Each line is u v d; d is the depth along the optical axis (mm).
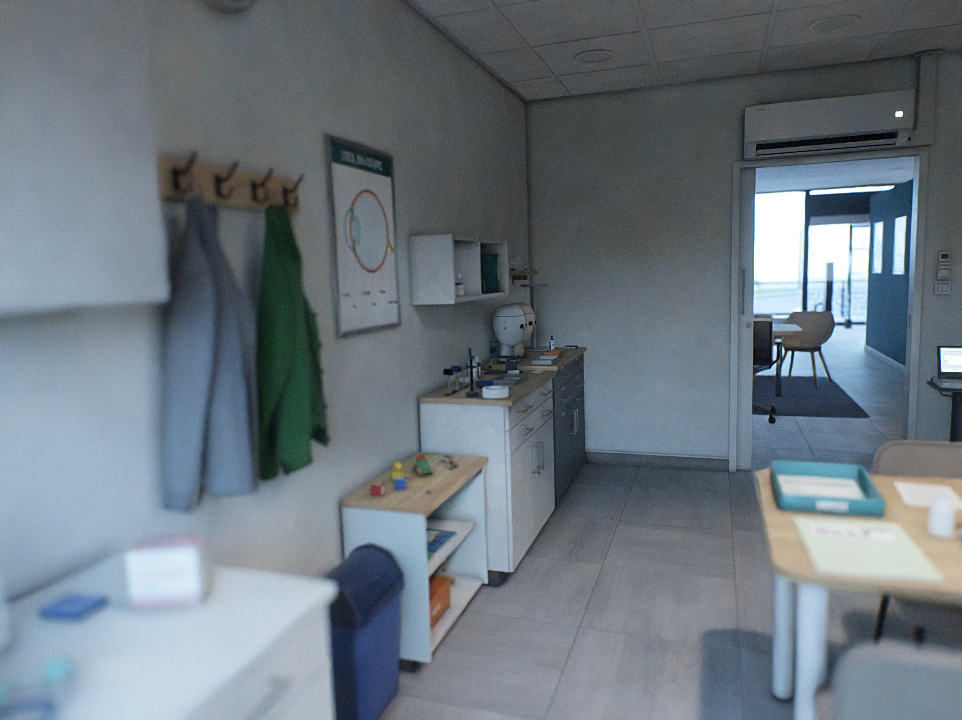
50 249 1109
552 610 2823
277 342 1877
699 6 3104
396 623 2261
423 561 2341
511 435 2968
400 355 2897
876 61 4043
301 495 2209
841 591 2900
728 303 4488
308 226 2234
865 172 11754
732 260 4436
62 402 1396
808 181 12835
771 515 1813
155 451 1630
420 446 3102
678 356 4636
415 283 2986
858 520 1758
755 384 7846
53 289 1115
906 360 4263
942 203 4025
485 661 2471
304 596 1274
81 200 1163
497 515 2998
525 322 3900
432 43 3194
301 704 1256
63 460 1400
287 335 1878
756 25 3379
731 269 4445
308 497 2248
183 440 1616
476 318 3816
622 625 2686
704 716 2130
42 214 1095
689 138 4438
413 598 2373
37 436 1345
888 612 2716
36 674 1048
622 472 4678
